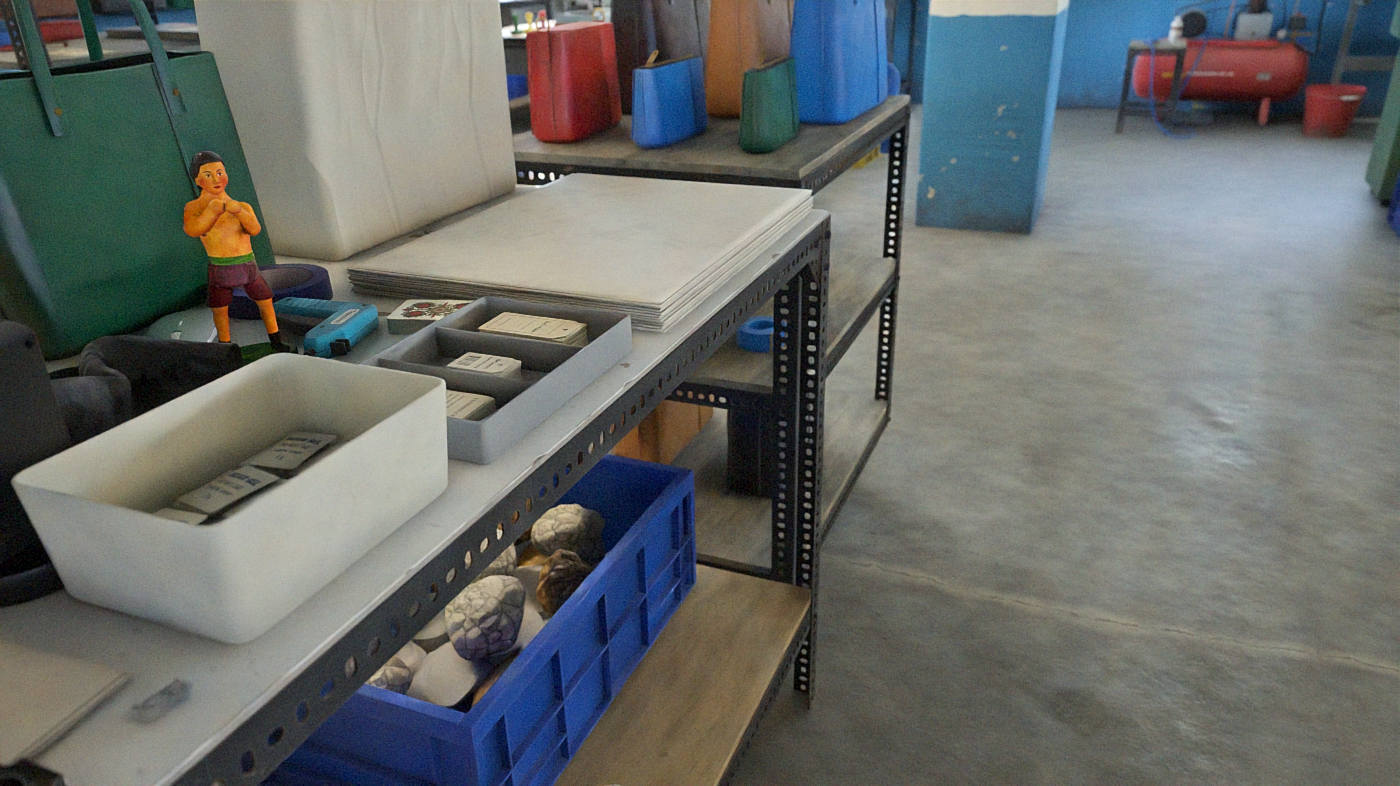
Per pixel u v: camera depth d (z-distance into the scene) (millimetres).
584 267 1049
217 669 524
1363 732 1628
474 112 1410
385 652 593
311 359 702
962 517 2236
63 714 488
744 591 1630
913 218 4592
